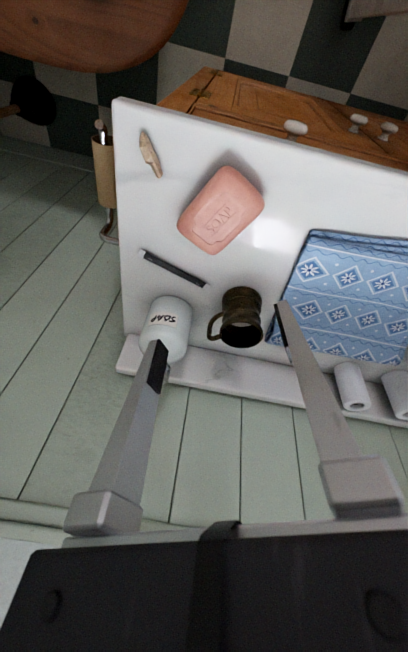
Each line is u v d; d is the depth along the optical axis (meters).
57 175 0.897
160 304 0.402
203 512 0.360
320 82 0.813
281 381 0.490
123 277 0.400
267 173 0.275
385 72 0.783
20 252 0.621
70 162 0.969
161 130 0.257
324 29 0.734
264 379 0.486
